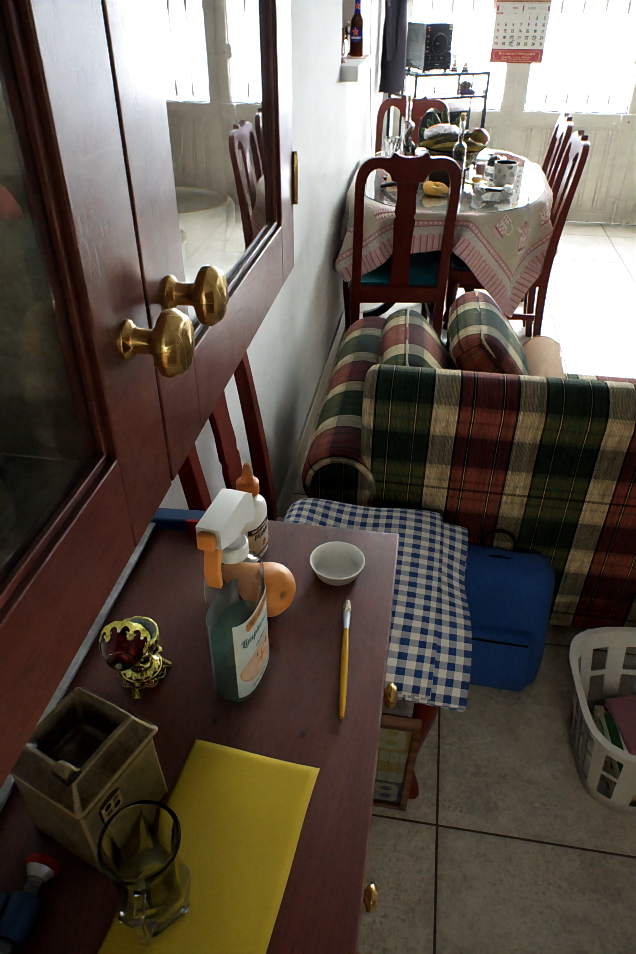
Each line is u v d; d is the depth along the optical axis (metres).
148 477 0.385
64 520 0.302
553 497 1.671
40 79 0.248
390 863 1.465
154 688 0.796
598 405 1.535
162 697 0.786
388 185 3.037
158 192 0.360
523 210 2.868
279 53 0.590
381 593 0.920
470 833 1.517
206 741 0.738
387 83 4.271
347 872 0.633
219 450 1.308
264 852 0.643
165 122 0.360
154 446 0.389
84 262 0.289
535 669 1.765
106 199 0.303
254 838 0.654
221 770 0.710
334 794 0.693
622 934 1.357
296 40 1.902
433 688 1.298
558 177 3.172
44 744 0.606
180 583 0.934
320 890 0.620
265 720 0.762
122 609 0.895
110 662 0.701
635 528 1.686
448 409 1.582
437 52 4.322
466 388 1.577
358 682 0.803
